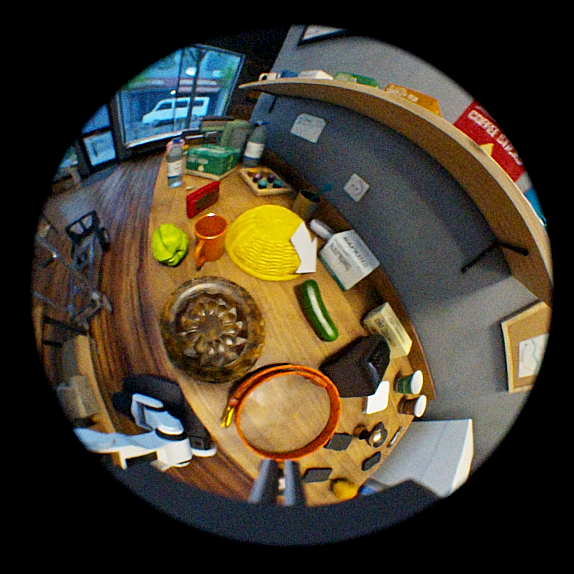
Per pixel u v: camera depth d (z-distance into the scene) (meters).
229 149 0.453
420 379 0.326
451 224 0.240
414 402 0.291
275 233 0.357
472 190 0.122
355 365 0.248
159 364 0.782
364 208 0.458
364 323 0.418
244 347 0.283
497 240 0.123
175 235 0.265
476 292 0.213
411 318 0.428
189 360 0.229
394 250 0.425
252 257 0.353
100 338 0.550
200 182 0.470
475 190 0.110
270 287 0.382
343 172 0.455
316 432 0.251
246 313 0.313
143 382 0.553
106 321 0.644
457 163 0.105
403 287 0.433
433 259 0.322
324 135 0.423
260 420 0.235
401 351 0.352
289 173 0.645
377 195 0.400
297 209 0.495
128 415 0.296
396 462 0.216
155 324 0.897
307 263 0.413
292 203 0.578
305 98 0.352
